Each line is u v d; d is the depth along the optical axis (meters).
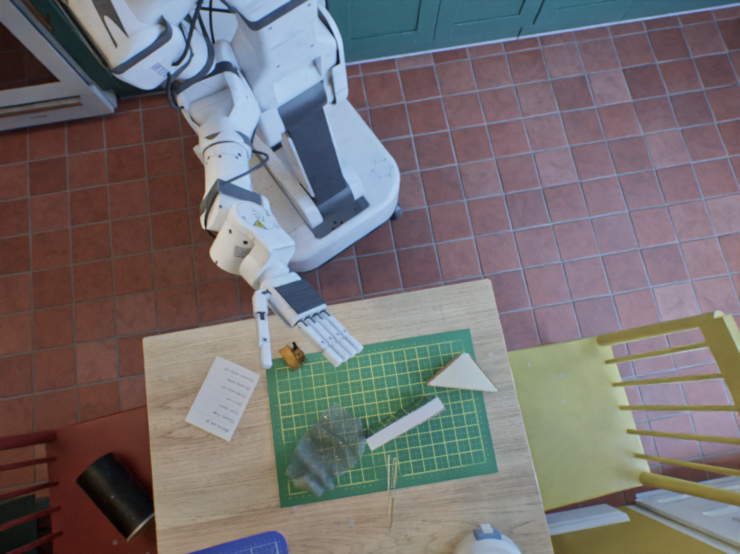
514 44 2.090
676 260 1.881
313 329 0.725
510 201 1.937
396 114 2.020
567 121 2.012
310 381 1.039
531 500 0.989
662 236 1.902
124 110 2.028
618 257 1.885
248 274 0.754
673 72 2.059
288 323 0.734
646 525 1.478
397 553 0.969
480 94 2.040
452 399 1.030
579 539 1.460
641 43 2.091
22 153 1.988
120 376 1.793
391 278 1.870
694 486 1.108
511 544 0.928
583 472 1.287
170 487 0.997
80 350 1.814
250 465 1.005
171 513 0.986
